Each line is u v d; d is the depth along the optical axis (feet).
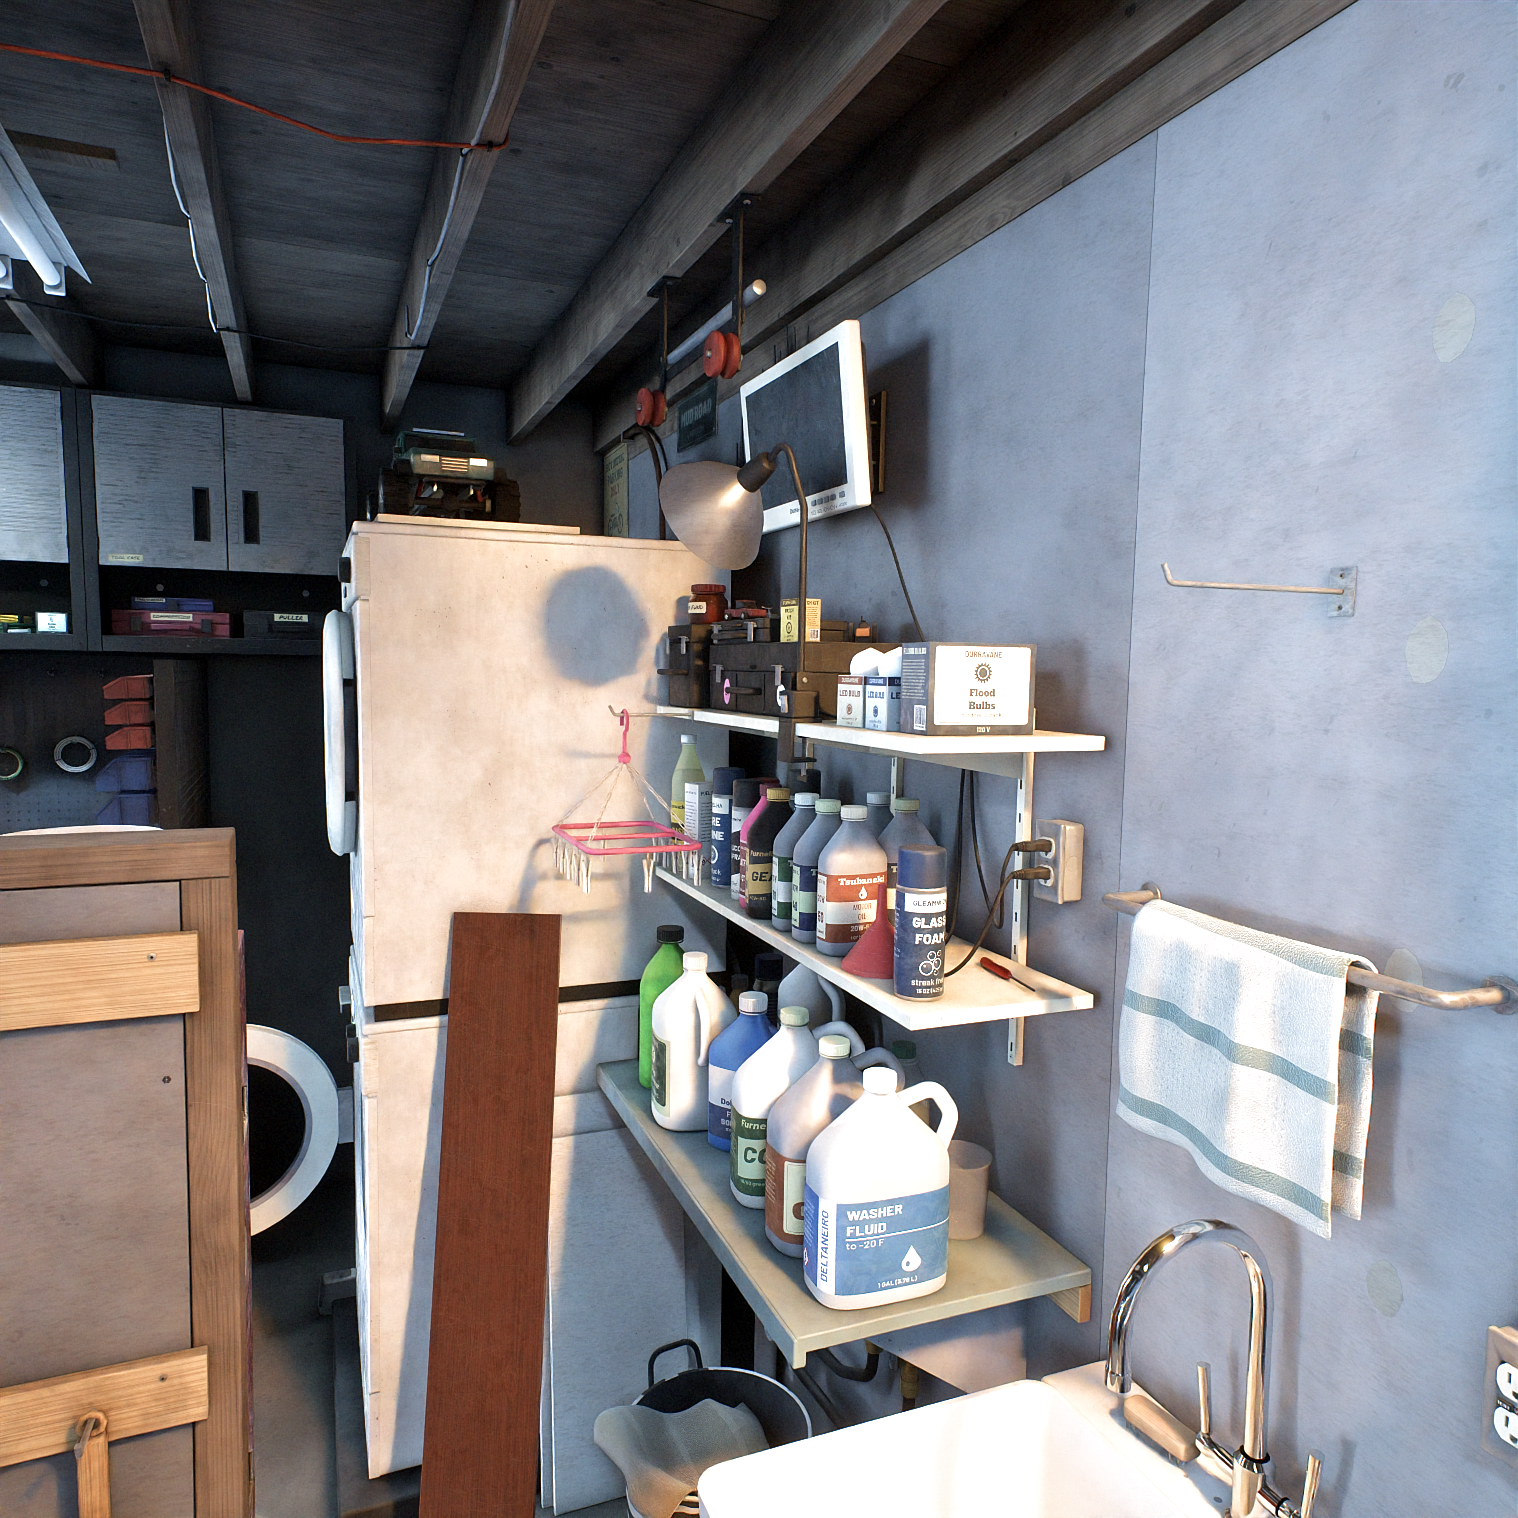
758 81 5.428
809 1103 5.035
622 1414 6.757
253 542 10.486
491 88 4.549
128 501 10.079
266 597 11.474
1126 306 4.664
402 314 9.007
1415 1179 3.534
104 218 7.760
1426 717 3.460
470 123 5.335
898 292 6.420
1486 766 3.291
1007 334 5.444
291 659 11.702
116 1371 3.648
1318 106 3.790
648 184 7.012
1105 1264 4.917
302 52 5.600
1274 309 3.965
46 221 5.313
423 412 11.973
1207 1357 4.373
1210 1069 3.896
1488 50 3.263
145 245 8.240
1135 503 4.632
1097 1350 4.984
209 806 11.283
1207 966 3.880
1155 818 4.559
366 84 5.887
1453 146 3.359
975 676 4.644
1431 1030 3.469
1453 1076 3.408
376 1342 7.463
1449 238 3.372
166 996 3.588
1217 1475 4.203
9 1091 3.509
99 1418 3.574
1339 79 3.715
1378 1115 3.647
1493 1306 3.318
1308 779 3.865
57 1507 3.676
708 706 7.299
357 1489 7.518
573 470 12.638
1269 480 3.995
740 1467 4.219
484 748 7.368
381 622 7.050
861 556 6.907
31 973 3.441
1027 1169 5.435
